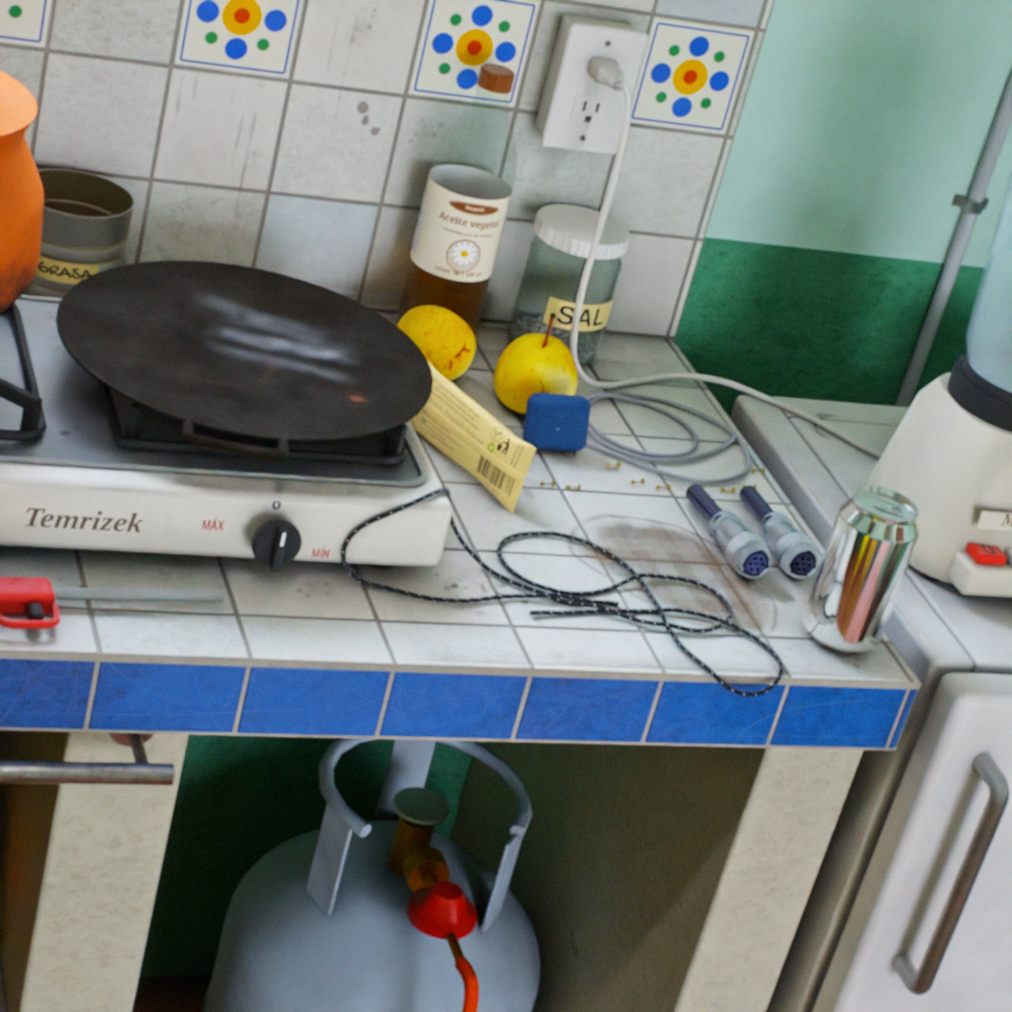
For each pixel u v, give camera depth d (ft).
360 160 6.961
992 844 6.265
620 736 5.846
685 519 6.523
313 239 7.055
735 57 7.136
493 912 7.091
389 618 5.696
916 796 6.130
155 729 5.429
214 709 5.446
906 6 7.244
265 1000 6.977
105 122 6.674
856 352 7.874
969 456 6.321
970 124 7.536
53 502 5.451
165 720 5.423
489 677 5.629
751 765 6.276
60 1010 5.969
